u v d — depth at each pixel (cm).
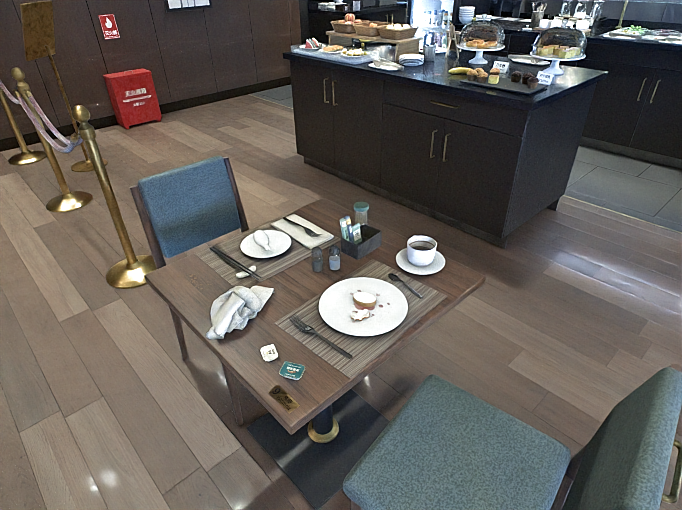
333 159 346.8
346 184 351.1
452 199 276.3
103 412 179.6
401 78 263.7
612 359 196.5
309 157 369.0
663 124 351.0
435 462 109.8
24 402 184.5
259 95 580.0
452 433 116.2
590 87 261.4
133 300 237.9
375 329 106.4
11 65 408.6
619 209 308.2
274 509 146.7
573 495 85.7
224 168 174.7
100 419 176.9
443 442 114.2
